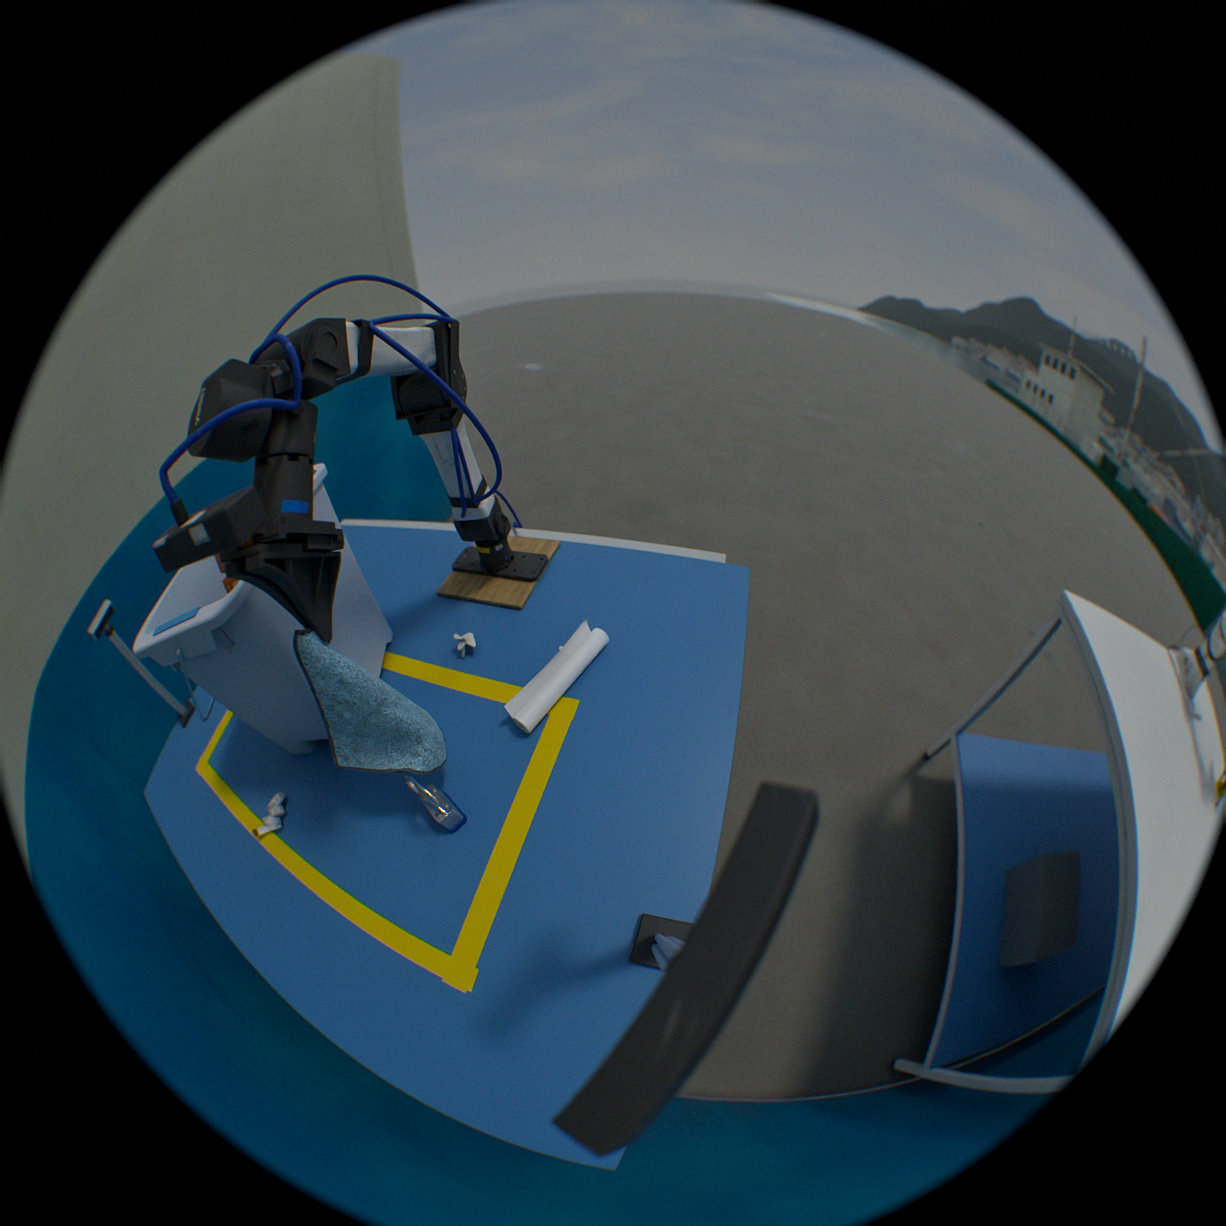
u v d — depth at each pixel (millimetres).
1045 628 650
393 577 792
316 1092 160
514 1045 267
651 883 402
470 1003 300
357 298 1187
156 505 650
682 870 410
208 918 413
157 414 524
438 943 348
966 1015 408
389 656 644
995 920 585
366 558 853
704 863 413
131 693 615
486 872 413
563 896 395
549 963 340
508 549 740
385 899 378
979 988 453
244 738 525
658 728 537
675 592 707
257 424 176
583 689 585
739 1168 198
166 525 716
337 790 476
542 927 370
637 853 427
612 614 680
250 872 363
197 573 364
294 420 213
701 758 503
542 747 526
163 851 462
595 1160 148
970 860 749
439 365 402
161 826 360
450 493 581
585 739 532
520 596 708
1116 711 330
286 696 394
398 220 1104
